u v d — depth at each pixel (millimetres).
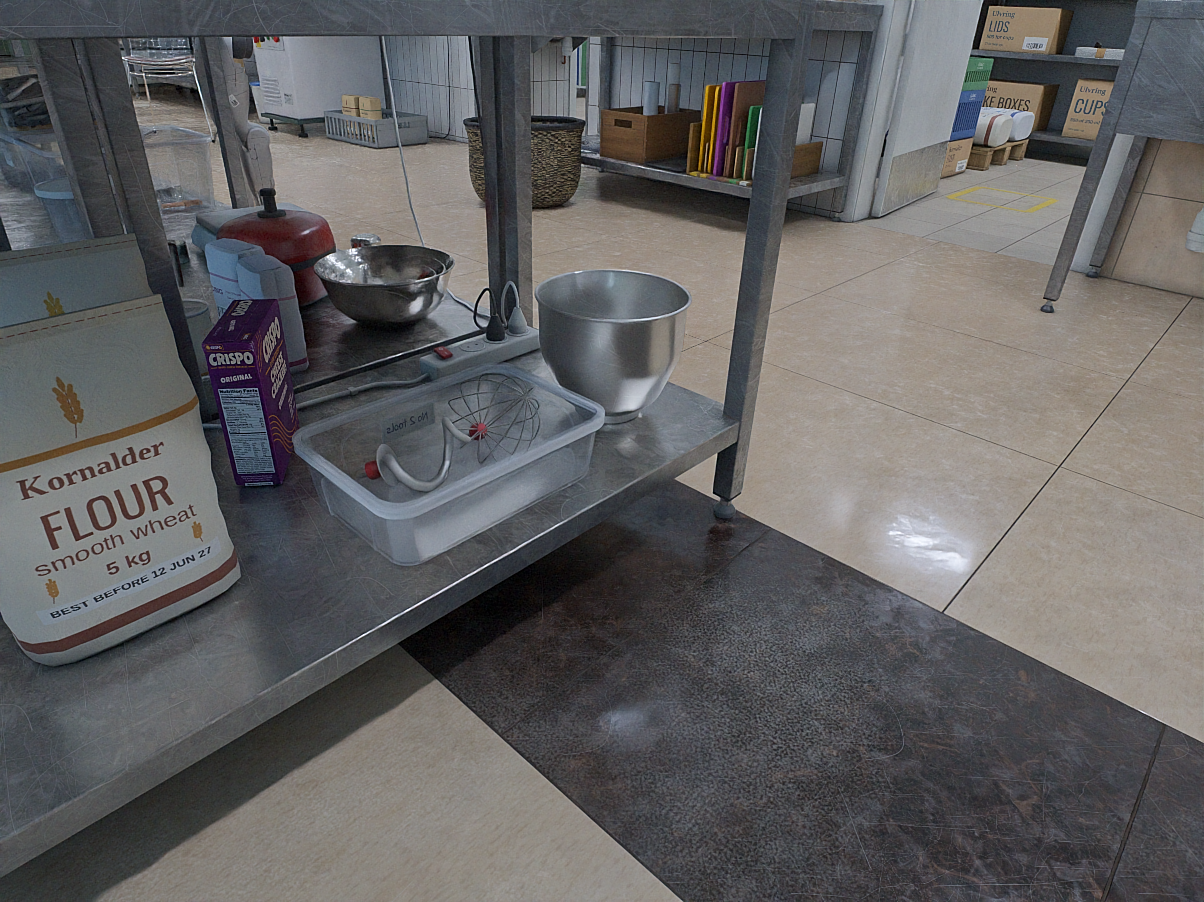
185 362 1137
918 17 3009
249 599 830
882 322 2238
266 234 1510
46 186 1695
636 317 1285
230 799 836
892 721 960
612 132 3358
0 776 628
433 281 1472
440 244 2820
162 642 769
